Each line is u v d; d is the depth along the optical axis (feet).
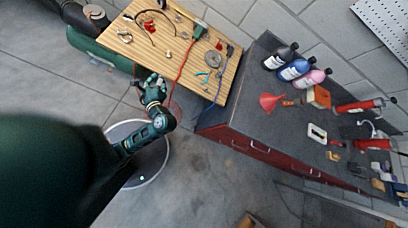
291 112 2.671
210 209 4.352
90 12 2.478
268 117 2.395
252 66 2.554
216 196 4.525
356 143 3.245
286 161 3.318
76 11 2.643
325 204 5.202
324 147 2.810
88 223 1.090
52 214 0.331
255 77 2.514
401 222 3.606
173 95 4.794
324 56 2.607
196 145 4.680
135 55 2.063
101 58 3.388
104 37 1.952
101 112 3.844
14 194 0.282
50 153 0.349
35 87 3.429
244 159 5.287
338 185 4.006
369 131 2.720
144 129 1.578
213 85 2.488
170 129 1.459
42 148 0.341
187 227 3.982
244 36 2.802
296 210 5.666
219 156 4.912
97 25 2.665
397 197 3.285
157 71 2.137
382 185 3.165
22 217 0.284
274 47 2.722
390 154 4.305
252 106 2.312
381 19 1.799
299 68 2.384
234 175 4.960
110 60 3.411
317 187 5.668
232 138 3.022
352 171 2.921
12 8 3.633
